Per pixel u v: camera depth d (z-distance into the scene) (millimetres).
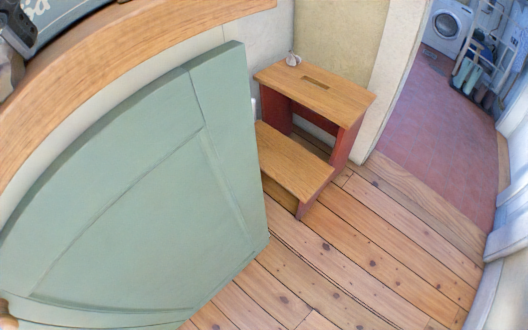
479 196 898
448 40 1850
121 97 136
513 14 897
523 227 459
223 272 570
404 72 605
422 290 674
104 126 121
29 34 50
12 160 53
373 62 671
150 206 210
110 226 174
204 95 180
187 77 155
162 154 180
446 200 912
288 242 857
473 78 1322
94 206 142
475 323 443
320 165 792
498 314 348
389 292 696
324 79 721
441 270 708
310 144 1153
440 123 1254
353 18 602
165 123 164
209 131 213
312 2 658
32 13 72
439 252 760
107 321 225
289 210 941
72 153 109
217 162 256
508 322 257
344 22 637
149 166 175
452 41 1829
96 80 82
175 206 245
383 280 731
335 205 945
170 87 149
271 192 995
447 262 724
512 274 414
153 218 224
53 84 62
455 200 905
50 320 115
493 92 1203
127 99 137
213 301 716
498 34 1400
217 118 210
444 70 1770
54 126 72
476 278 634
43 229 100
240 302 716
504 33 1273
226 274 608
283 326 657
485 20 1452
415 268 738
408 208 910
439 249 769
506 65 1212
